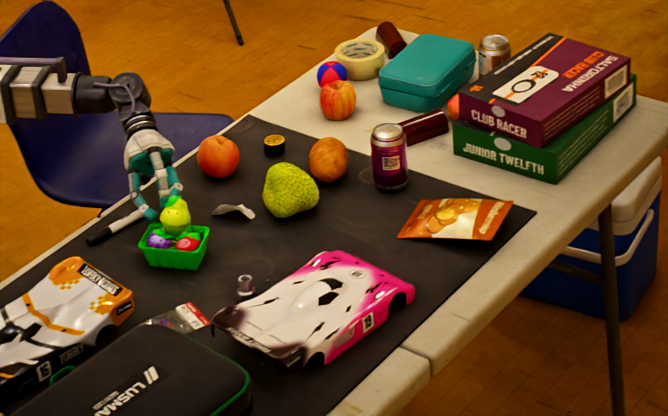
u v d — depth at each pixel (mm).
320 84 3252
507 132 2901
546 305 3723
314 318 2505
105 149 3727
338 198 2896
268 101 3257
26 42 3613
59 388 2259
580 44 3074
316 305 2521
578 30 4950
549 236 2728
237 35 5084
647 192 3582
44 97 2943
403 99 3157
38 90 2927
